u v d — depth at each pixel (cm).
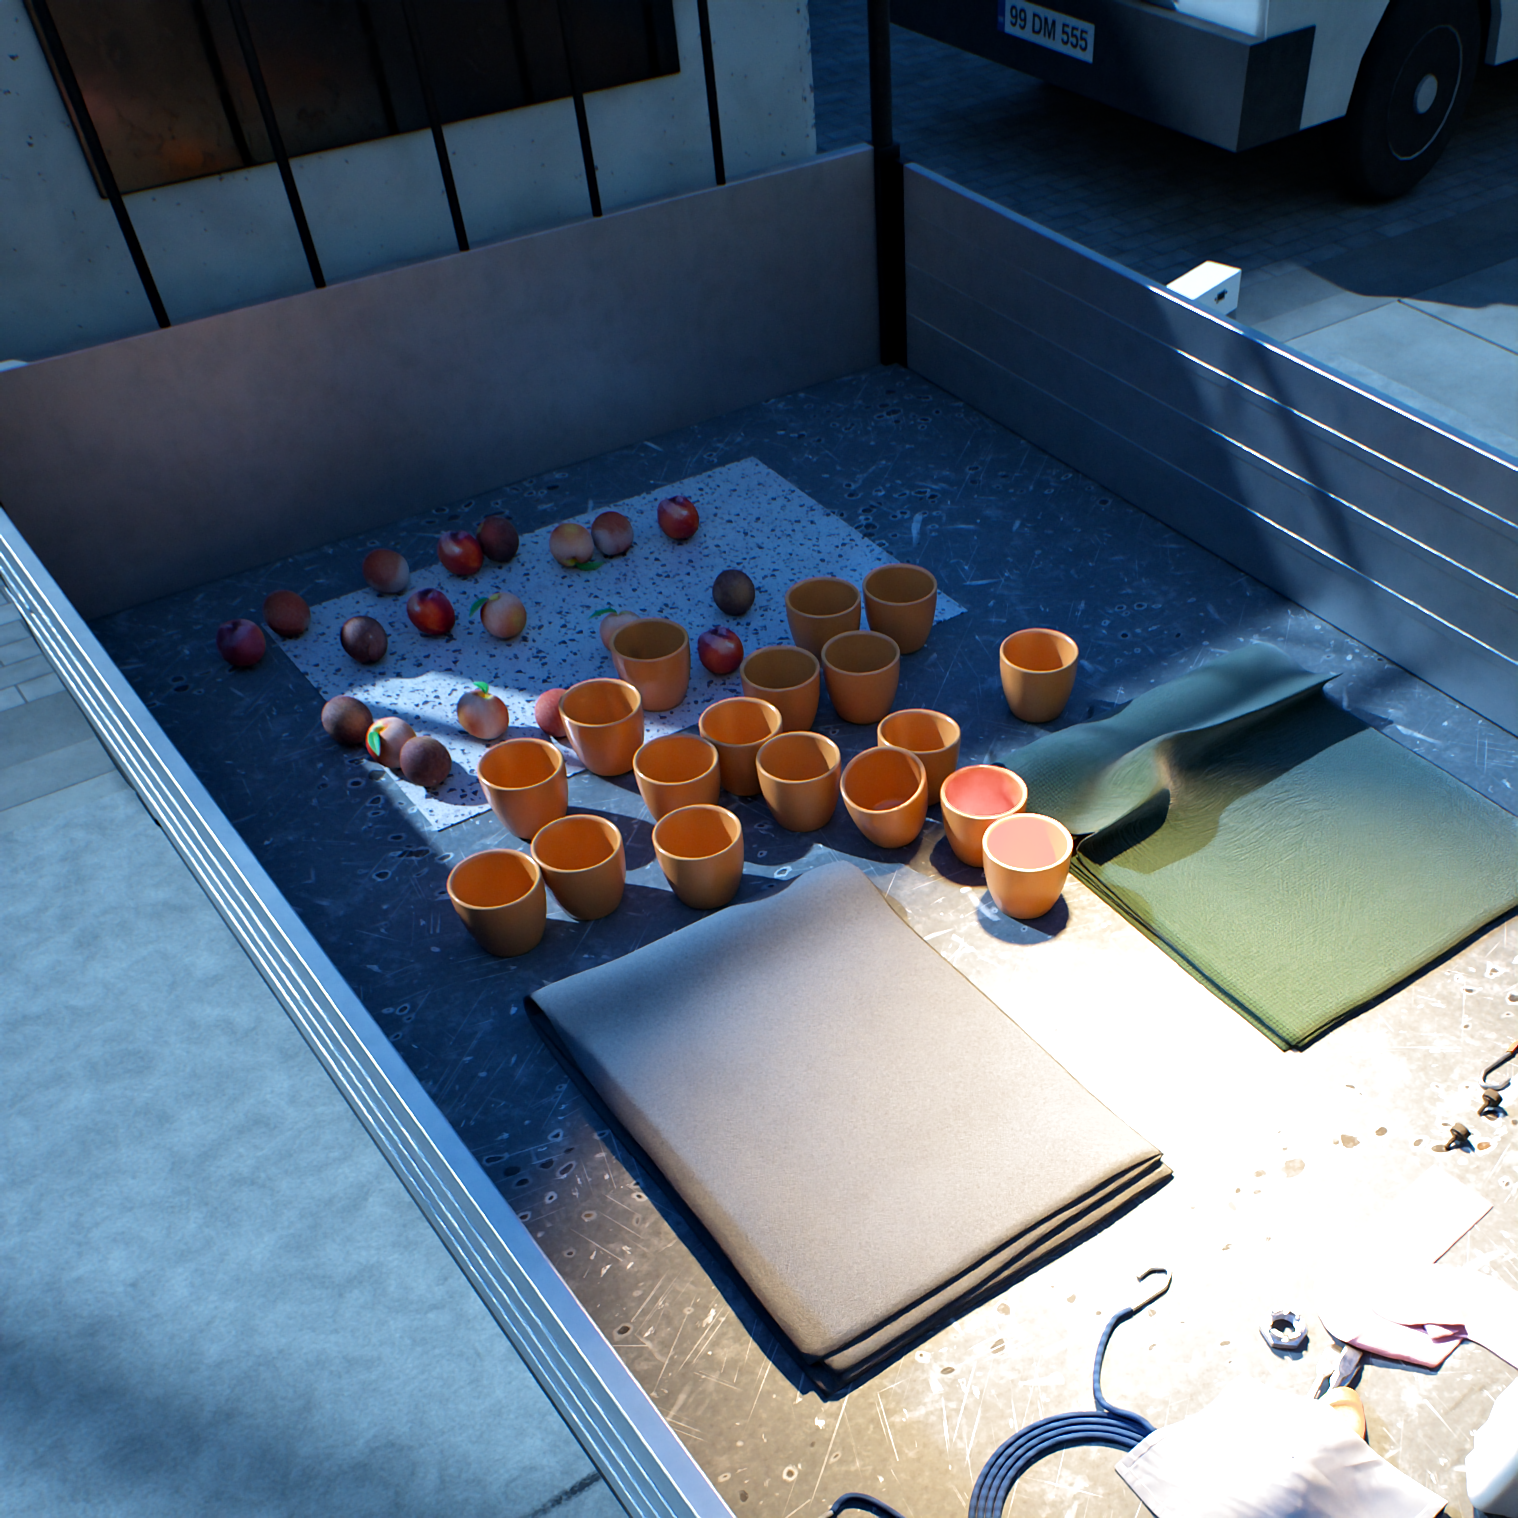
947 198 268.9
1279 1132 177.2
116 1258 262.2
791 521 264.3
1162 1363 157.2
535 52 240.2
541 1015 185.9
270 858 206.9
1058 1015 189.0
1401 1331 159.1
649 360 273.5
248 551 251.6
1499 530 210.7
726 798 215.9
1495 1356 157.9
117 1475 236.1
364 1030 136.8
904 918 200.2
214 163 223.5
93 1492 234.2
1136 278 242.9
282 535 253.3
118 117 213.3
